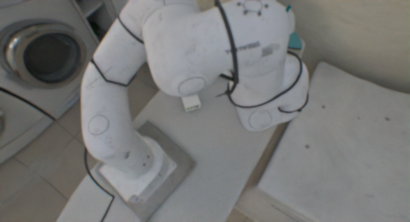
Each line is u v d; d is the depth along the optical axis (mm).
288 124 683
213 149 605
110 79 364
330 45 830
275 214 773
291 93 319
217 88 697
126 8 288
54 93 1473
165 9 230
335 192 575
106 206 539
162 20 224
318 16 770
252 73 253
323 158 619
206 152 601
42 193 1387
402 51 730
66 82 1464
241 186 561
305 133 655
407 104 697
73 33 1328
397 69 774
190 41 207
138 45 327
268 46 215
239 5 211
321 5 734
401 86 814
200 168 582
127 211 534
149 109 665
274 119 411
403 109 689
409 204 569
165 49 210
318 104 701
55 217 1322
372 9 677
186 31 211
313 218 550
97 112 330
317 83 738
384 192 577
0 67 1175
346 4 694
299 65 315
